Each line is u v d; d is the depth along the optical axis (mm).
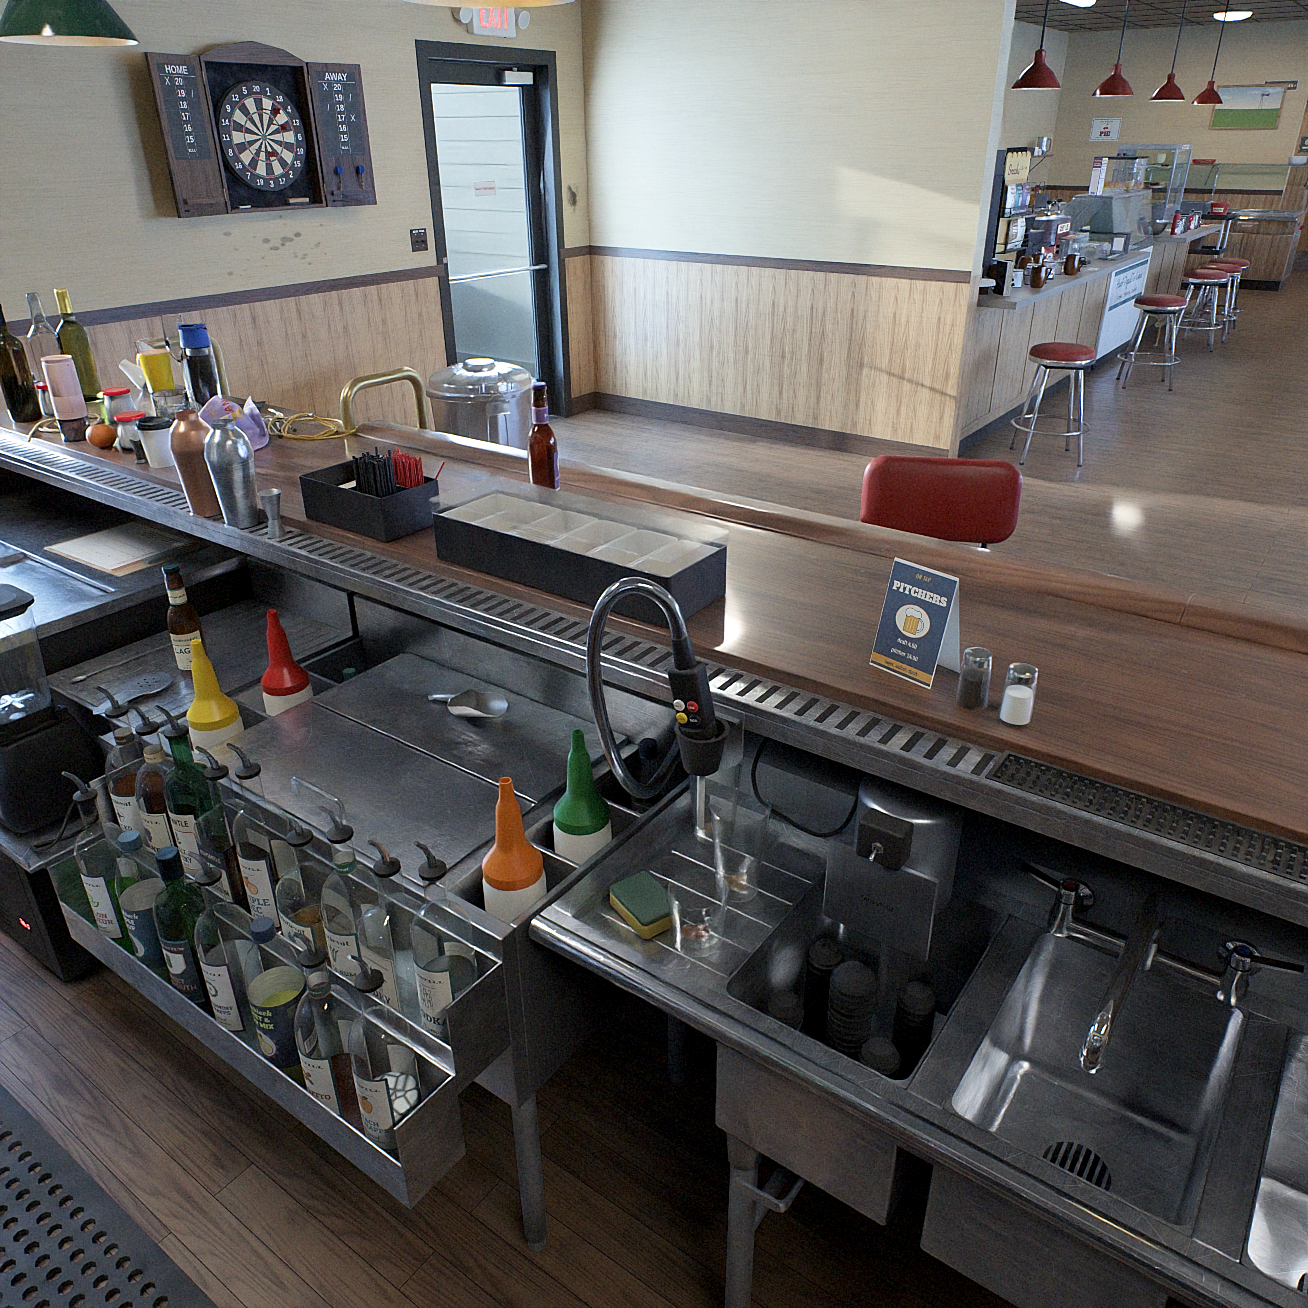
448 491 2117
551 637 1511
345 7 4867
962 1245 1198
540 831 1621
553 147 6199
